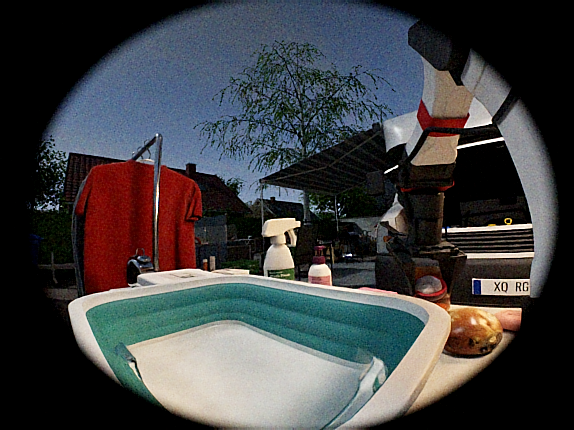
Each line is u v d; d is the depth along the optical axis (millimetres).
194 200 1051
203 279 396
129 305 295
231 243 3405
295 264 3449
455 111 245
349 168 4682
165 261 939
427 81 245
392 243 448
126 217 832
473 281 1252
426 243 378
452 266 366
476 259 1286
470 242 1337
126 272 646
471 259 1305
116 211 815
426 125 278
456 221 1949
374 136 3259
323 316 287
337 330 265
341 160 4198
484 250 1276
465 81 153
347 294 283
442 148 300
